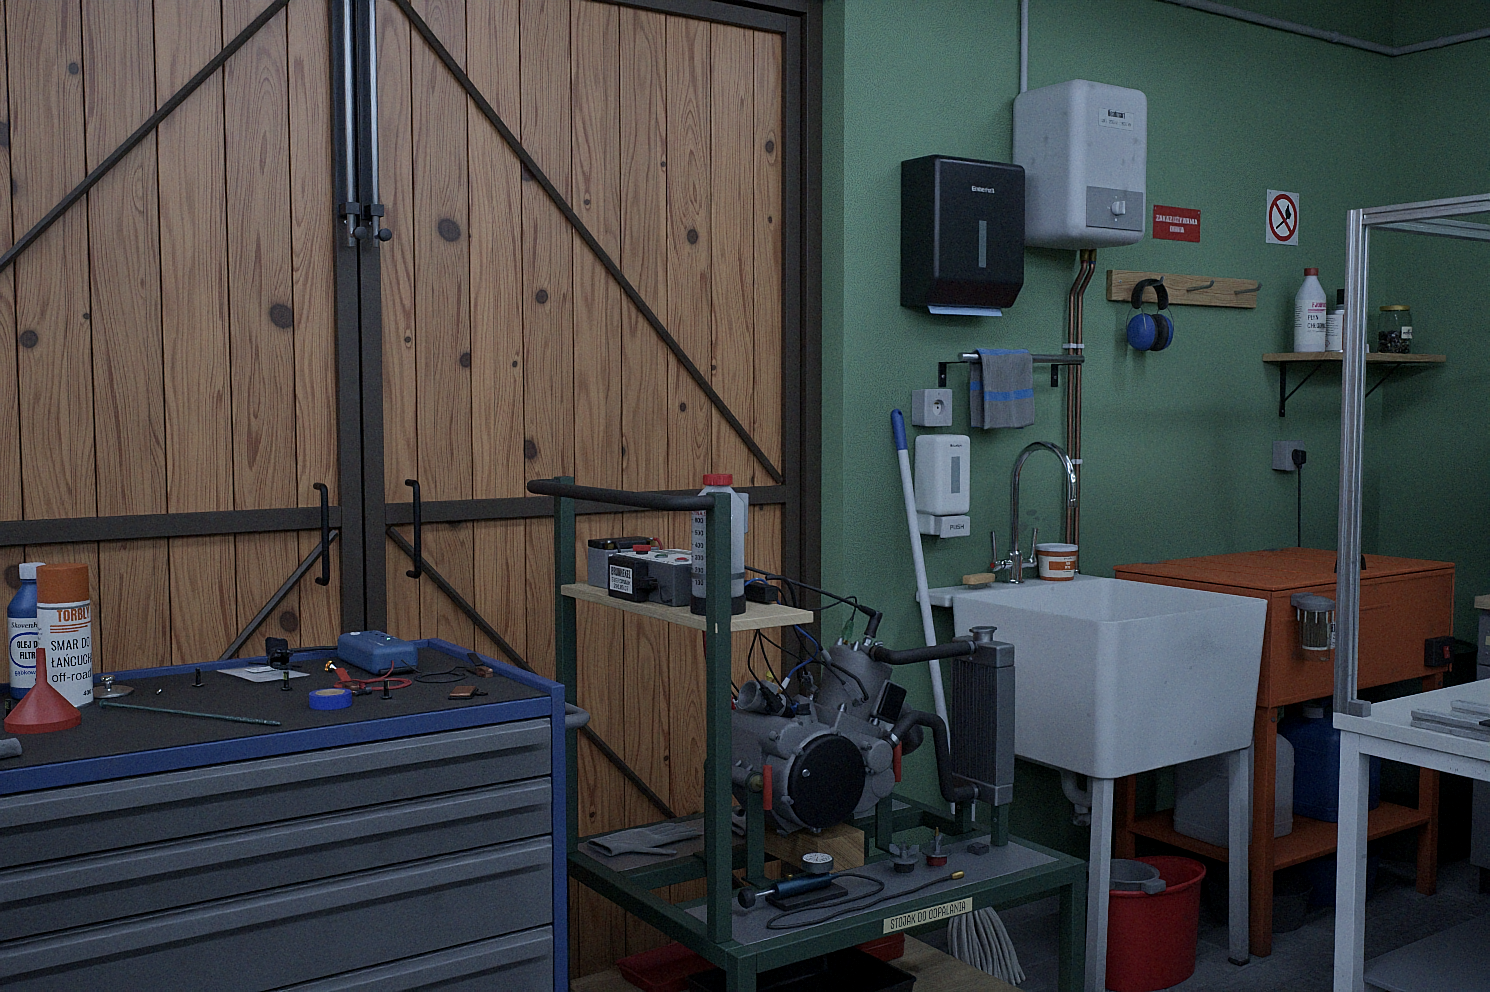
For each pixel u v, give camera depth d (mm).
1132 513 3803
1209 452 3976
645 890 2425
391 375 2727
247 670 2120
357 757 1819
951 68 3345
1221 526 4025
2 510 2355
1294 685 3287
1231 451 4033
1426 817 3680
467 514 2809
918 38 3282
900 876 2494
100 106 2407
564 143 2911
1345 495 2588
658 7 2995
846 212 3188
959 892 2414
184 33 2478
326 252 2642
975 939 3081
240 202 2548
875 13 3205
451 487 2810
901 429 3275
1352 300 2564
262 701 1965
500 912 1981
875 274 3246
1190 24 3830
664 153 3049
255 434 2585
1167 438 3869
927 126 3312
